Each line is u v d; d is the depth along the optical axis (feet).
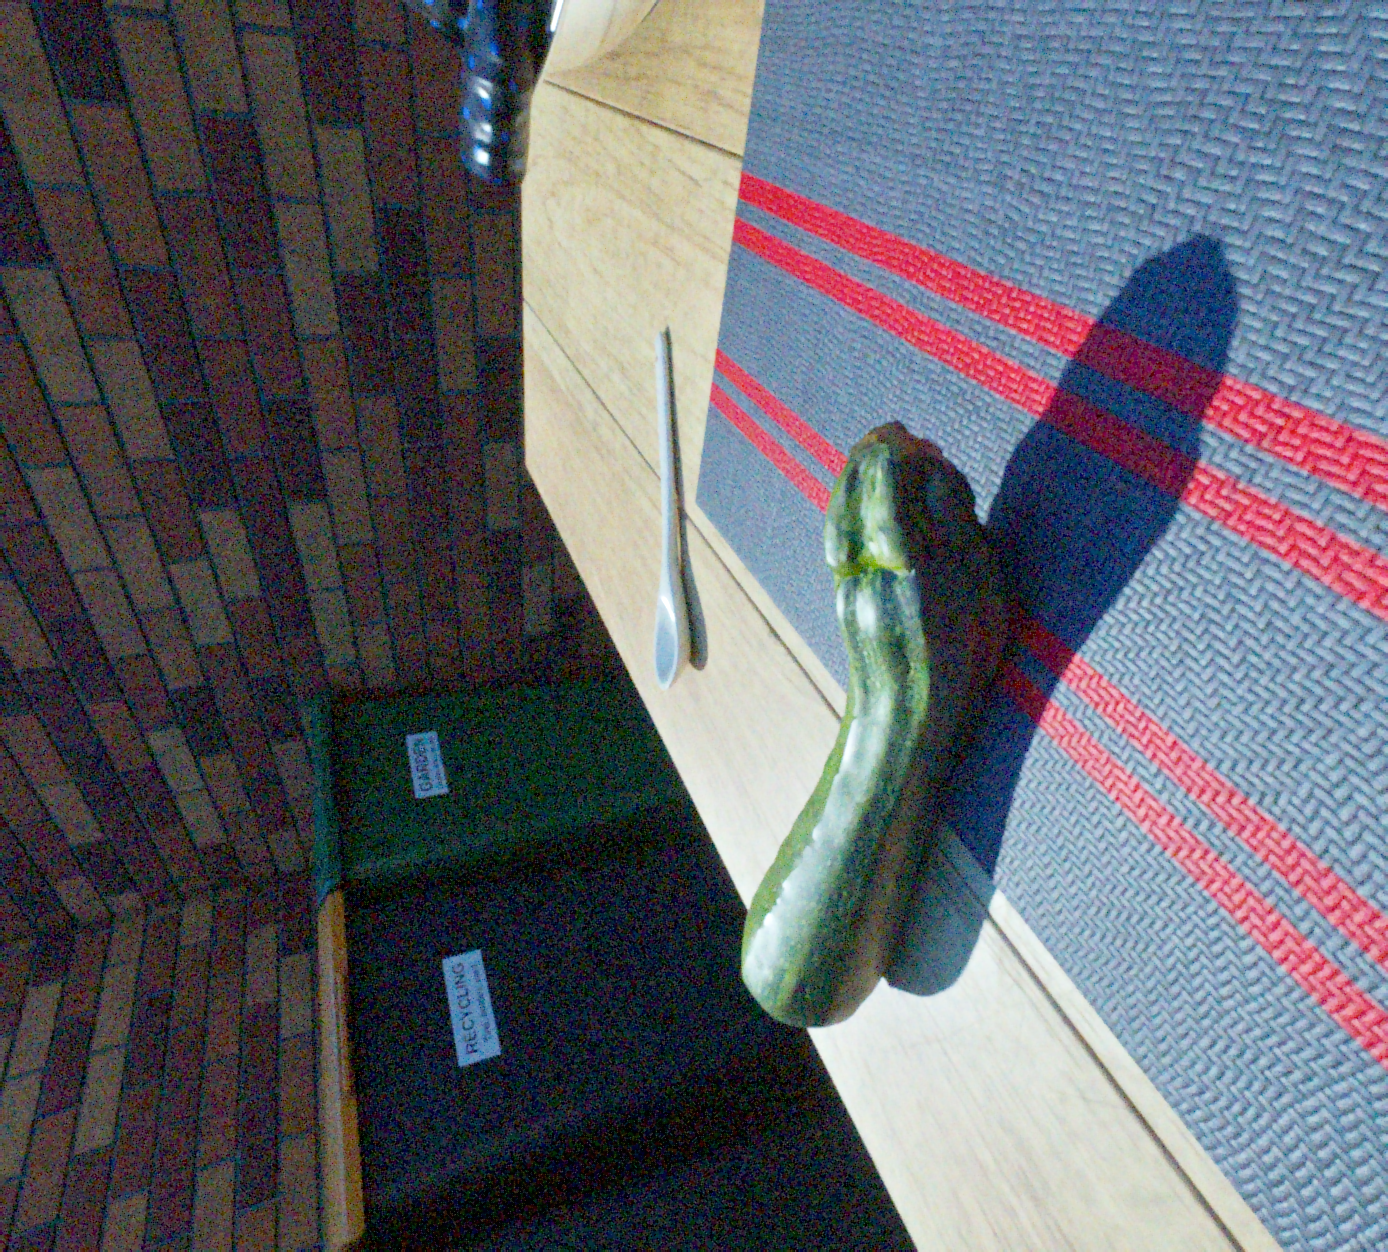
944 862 0.609
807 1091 5.693
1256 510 0.351
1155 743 0.416
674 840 6.467
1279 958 0.372
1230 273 0.347
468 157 0.783
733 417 0.821
